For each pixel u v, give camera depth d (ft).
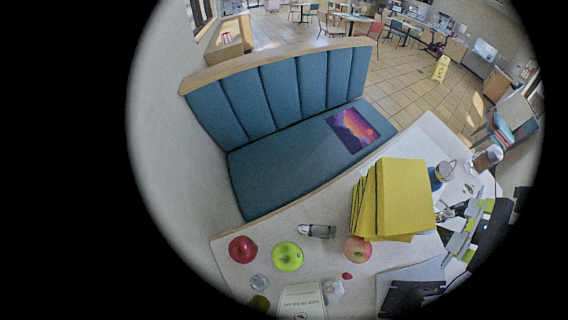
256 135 2.494
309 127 2.944
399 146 1.727
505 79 6.806
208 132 1.819
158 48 0.747
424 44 17.002
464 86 9.587
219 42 3.014
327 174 2.312
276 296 0.507
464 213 0.573
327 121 3.098
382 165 0.815
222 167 1.972
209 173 1.441
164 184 0.553
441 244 0.868
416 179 0.757
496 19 7.797
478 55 12.125
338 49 2.447
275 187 2.028
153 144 0.577
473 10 9.878
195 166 1.168
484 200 0.525
